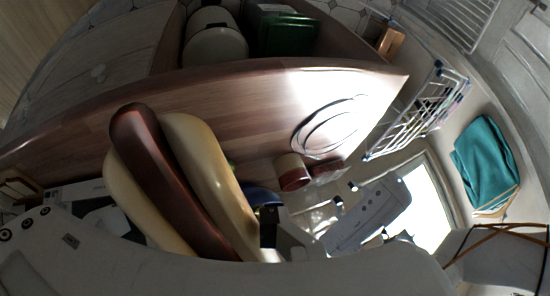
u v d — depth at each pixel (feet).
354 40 1.709
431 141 3.712
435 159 3.527
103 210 0.214
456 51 2.255
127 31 1.249
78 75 0.799
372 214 0.894
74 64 0.905
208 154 0.233
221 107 0.956
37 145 0.418
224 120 1.048
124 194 0.191
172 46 1.766
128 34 1.202
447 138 3.176
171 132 0.207
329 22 1.977
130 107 0.172
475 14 1.316
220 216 0.274
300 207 2.484
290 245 0.244
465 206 2.573
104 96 0.637
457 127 2.822
